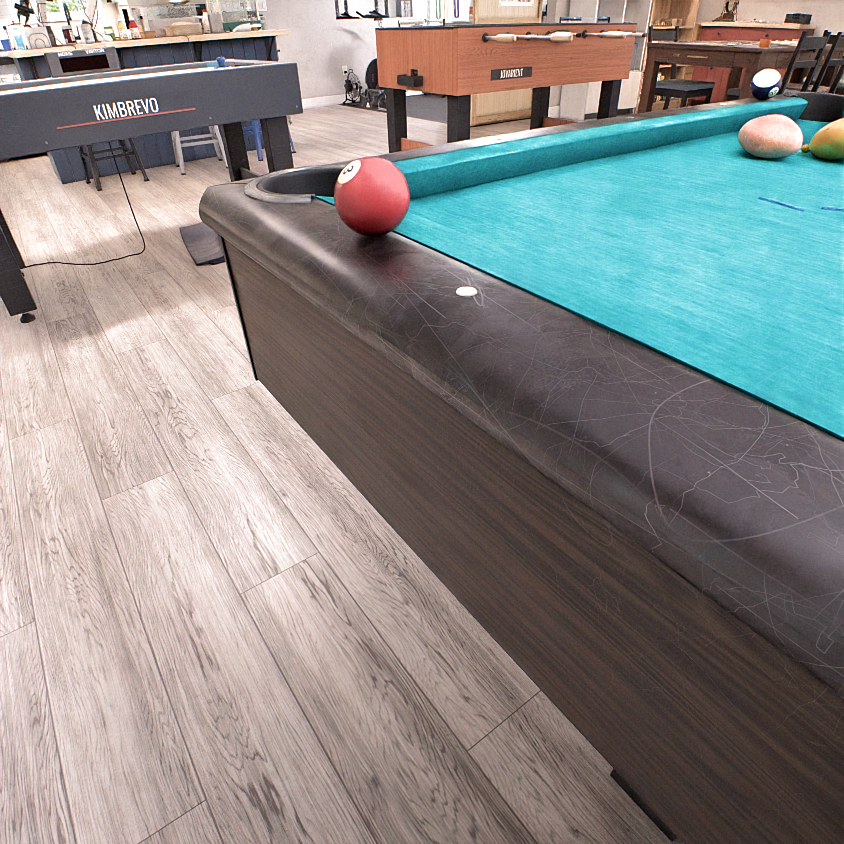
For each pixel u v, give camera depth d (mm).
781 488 190
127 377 1754
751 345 349
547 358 266
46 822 759
